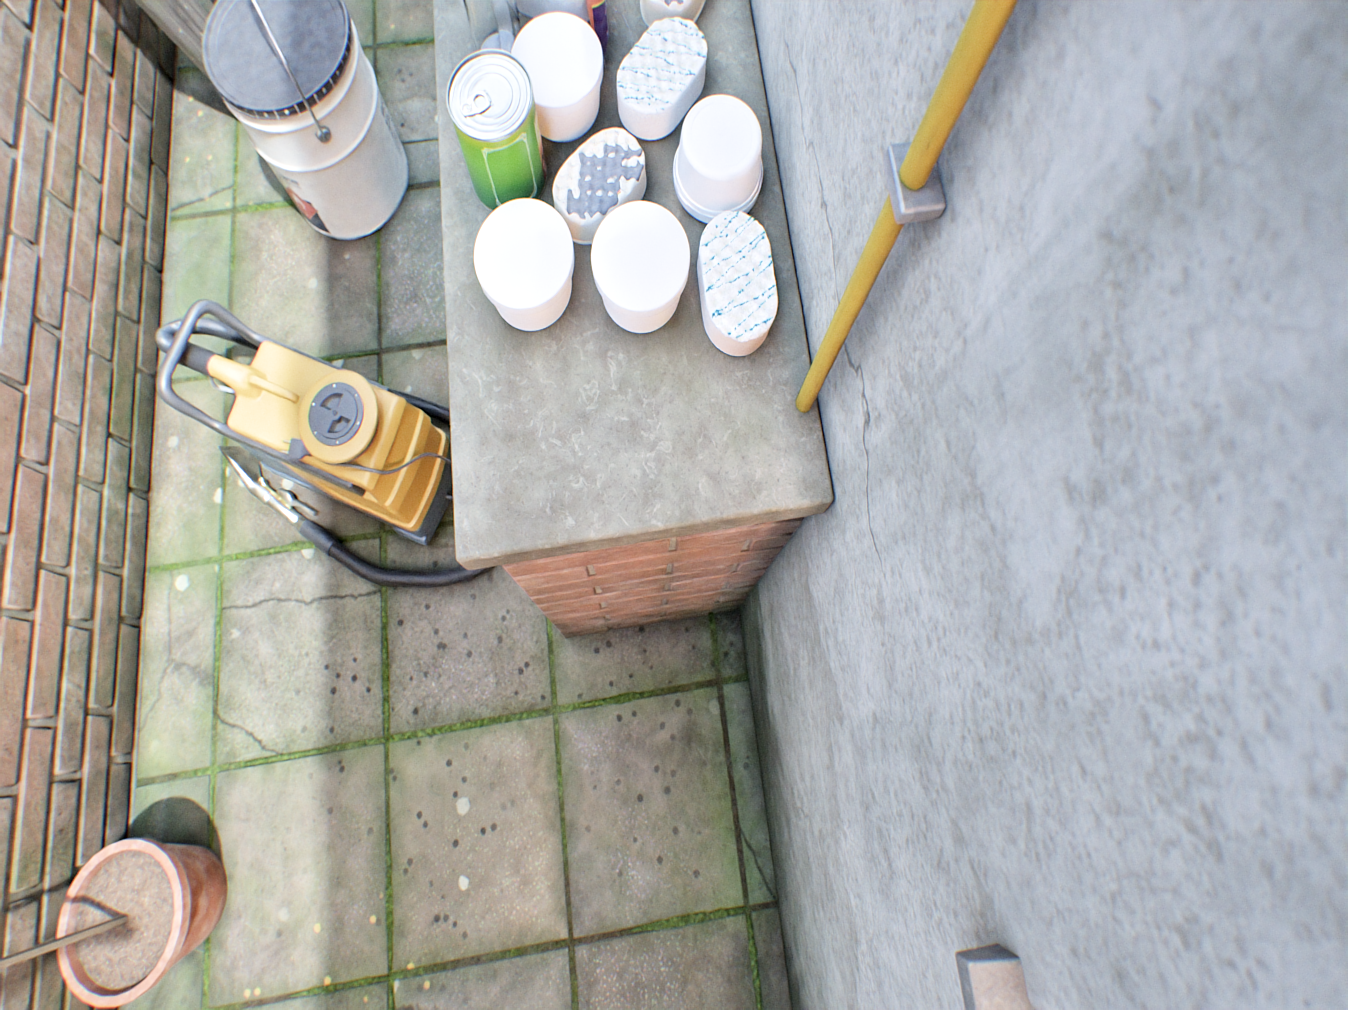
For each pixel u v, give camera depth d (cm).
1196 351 29.2
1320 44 23.2
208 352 135.9
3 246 133.6
